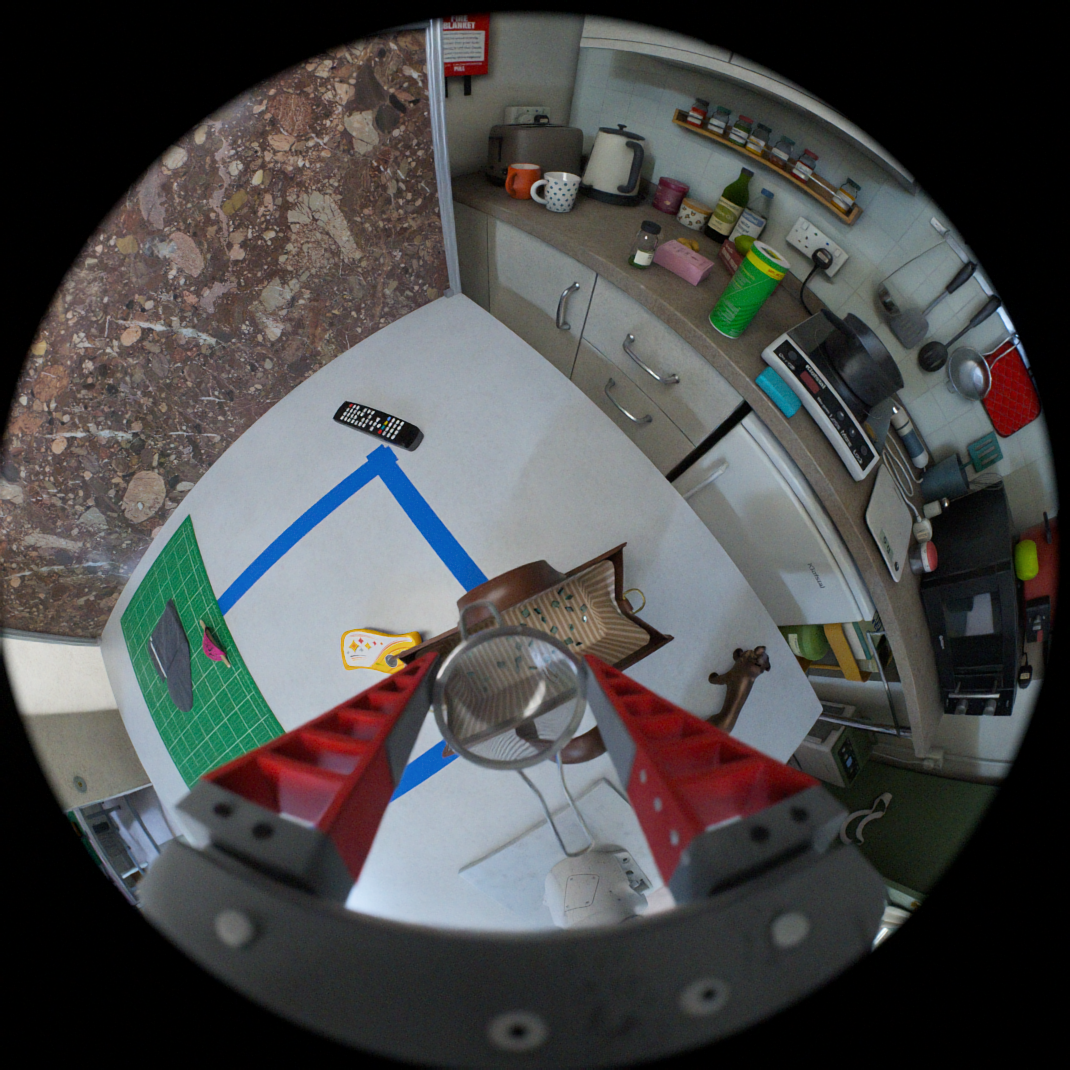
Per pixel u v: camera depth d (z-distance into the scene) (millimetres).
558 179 416
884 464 419
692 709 483
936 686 319
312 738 68
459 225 672
